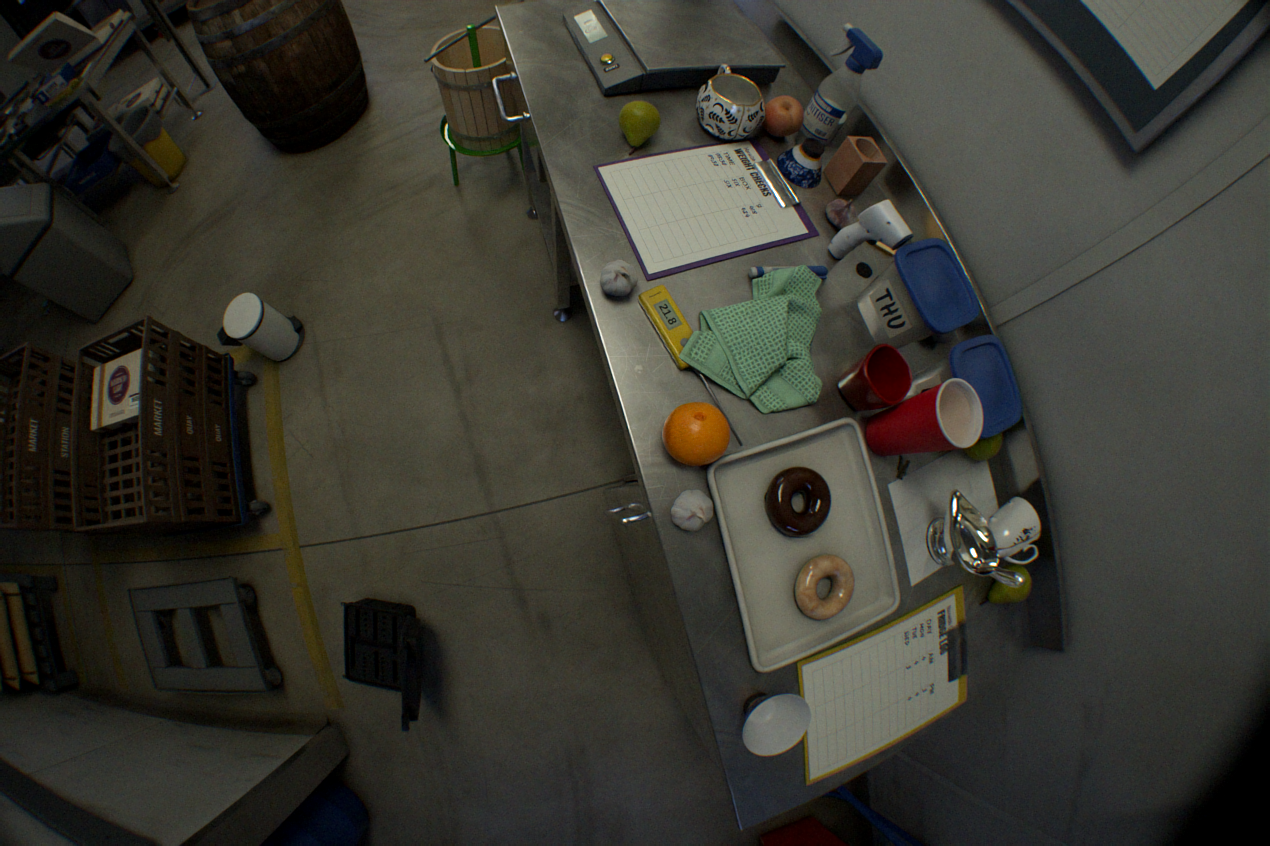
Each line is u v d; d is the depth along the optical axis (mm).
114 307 1526
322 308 1557
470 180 1761
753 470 543
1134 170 244
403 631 958
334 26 1377
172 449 925
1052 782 273
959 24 415
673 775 1062
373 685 1035
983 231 529
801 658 442
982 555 455
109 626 1037
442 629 1221
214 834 372
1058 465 440
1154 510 257
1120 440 326
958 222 575
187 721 889
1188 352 213
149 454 912
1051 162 368
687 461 498
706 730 548
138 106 1479
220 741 809
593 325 621
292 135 1660
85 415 858
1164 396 253
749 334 575
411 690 890
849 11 616
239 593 1075
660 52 716
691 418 493
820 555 493
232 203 1721
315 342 1513
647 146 711
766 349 562
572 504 1373
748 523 521
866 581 493
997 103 419
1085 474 387
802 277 600
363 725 1076
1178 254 211
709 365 569
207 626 1129
